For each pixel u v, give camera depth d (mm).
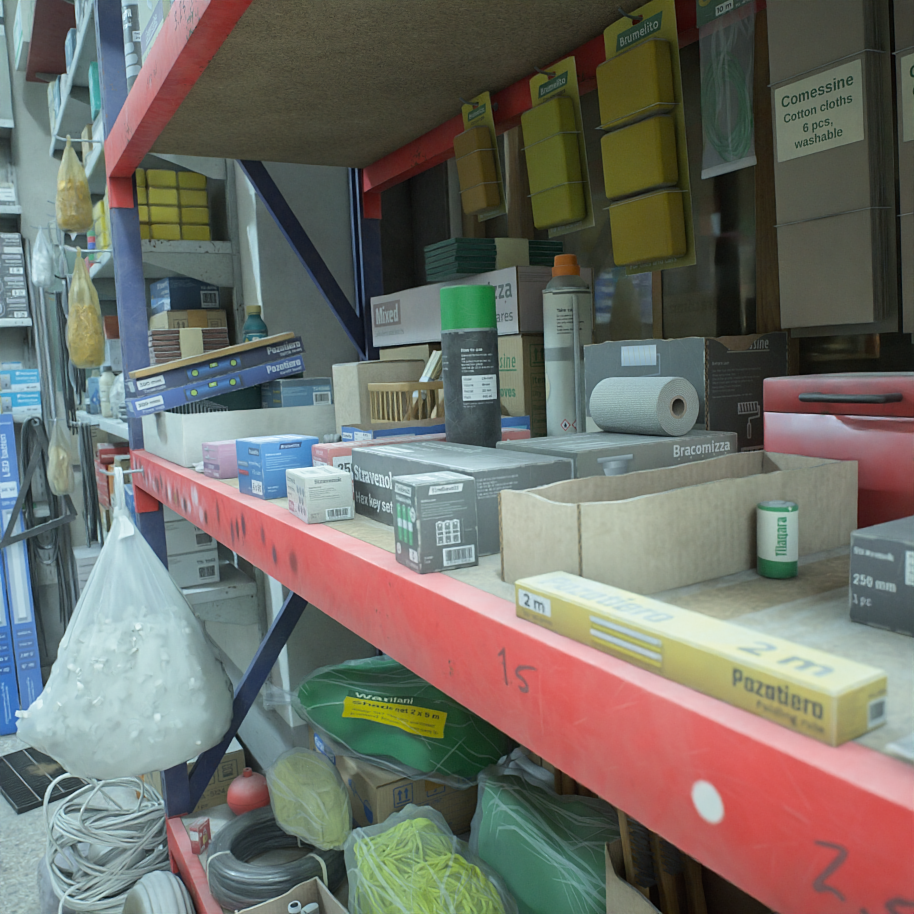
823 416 668
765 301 1263
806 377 686
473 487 603
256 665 1879
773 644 357
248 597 2181
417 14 1066
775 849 314
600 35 1160
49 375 3578
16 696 3234
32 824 2557
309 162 1812
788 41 830
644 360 948
